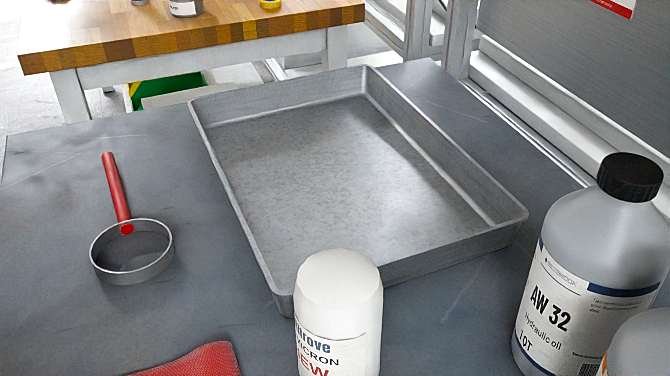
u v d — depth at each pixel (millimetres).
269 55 1330
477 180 715
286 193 751
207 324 584
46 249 673
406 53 1275
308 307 459
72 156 825
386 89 894
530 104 994
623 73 775
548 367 499
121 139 859
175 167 801
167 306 603
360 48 2630
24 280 635
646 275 416
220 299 610
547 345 488
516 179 772
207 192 756
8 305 606
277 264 649
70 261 657
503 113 1026
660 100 729
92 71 1205
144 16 1246
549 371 500
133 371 541
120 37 1158
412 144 838
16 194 756
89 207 734
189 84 2189
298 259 655
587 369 482
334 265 468
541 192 750
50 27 1203
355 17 1310
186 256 662
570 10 840
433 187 758
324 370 491
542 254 464
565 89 969
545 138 1037
